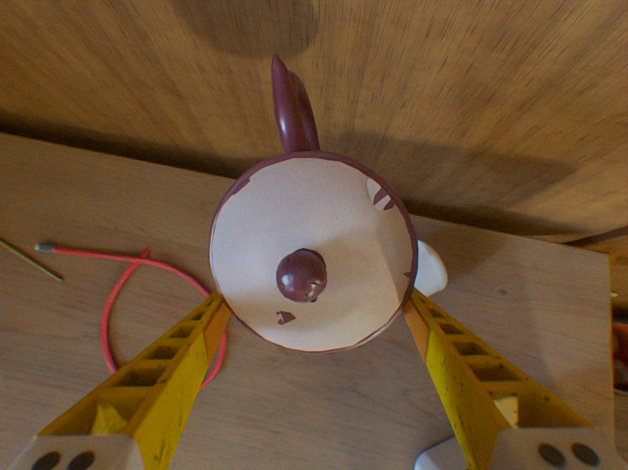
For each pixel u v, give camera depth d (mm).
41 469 60
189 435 387
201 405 395
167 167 474
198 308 123
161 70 321
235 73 302
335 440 388
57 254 439
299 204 111
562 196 399
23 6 275
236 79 310
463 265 445
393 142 360
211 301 130
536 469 60
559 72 230
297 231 111
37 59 346
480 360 92
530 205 440
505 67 235
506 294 436
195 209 459
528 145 316
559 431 68
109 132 494
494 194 431
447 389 96
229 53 279
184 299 427
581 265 448
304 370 407
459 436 88
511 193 418
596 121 268
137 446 69
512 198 431
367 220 111
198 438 386
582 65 221
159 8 247
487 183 406
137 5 249
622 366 1017
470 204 477
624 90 233
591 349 420
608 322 429
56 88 397
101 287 429
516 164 352
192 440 385
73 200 459
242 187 117
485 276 442
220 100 350
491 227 550
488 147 333
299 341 127
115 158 477
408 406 399
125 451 65
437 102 284
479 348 99
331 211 110
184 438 386
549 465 61
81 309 421
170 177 470
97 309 422
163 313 422
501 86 253
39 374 401
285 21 235
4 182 464
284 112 120
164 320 420
